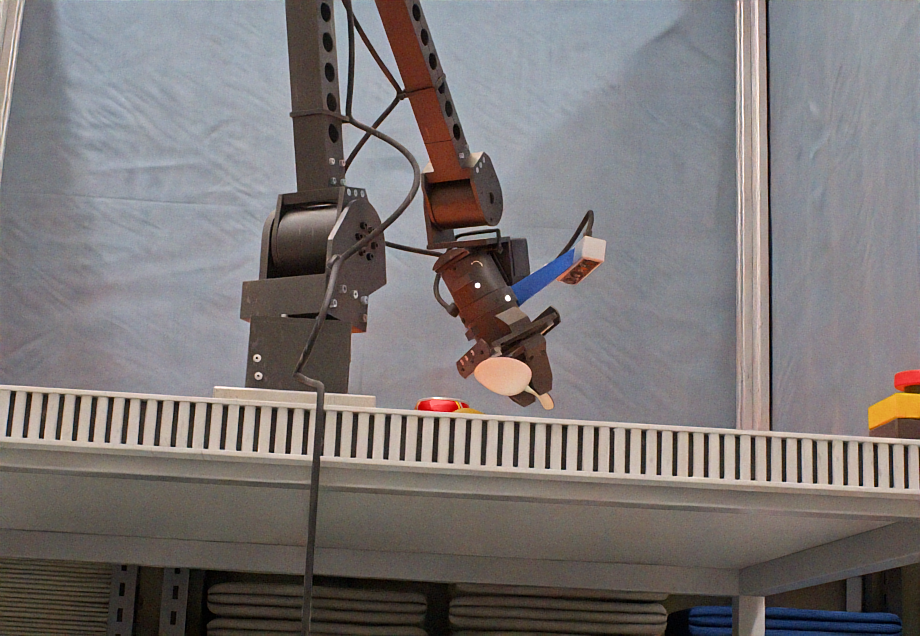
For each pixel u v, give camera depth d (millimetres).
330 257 1251
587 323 2261
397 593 2360
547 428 1168
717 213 2321
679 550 1921
